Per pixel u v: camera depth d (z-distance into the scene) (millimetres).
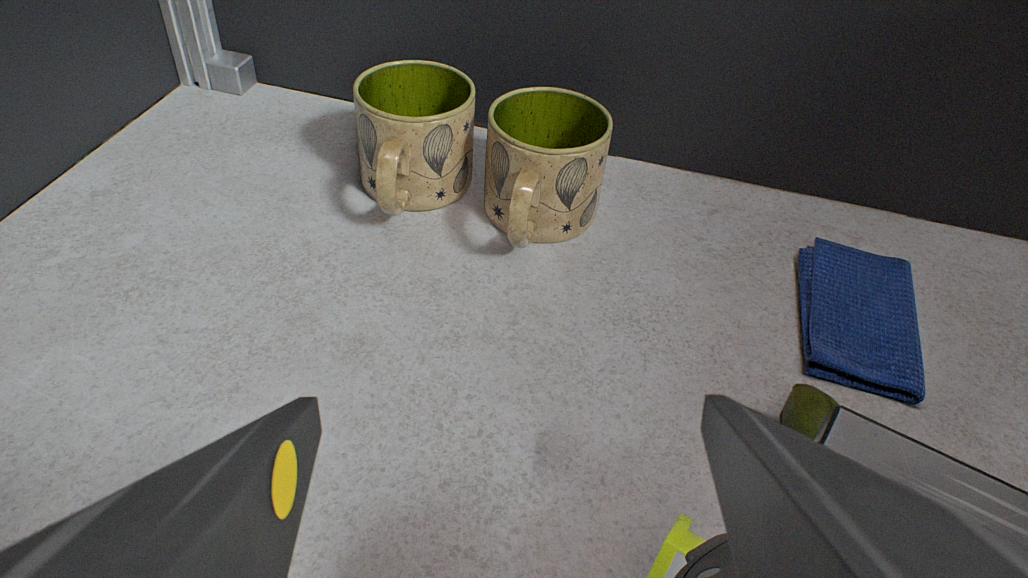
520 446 387
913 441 235
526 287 478
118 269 463
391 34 583
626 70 552
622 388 421
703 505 369
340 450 377
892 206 568
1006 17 462
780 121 546
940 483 229
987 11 463
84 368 404
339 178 552
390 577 330
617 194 563
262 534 77
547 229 500
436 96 549
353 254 489
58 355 409
